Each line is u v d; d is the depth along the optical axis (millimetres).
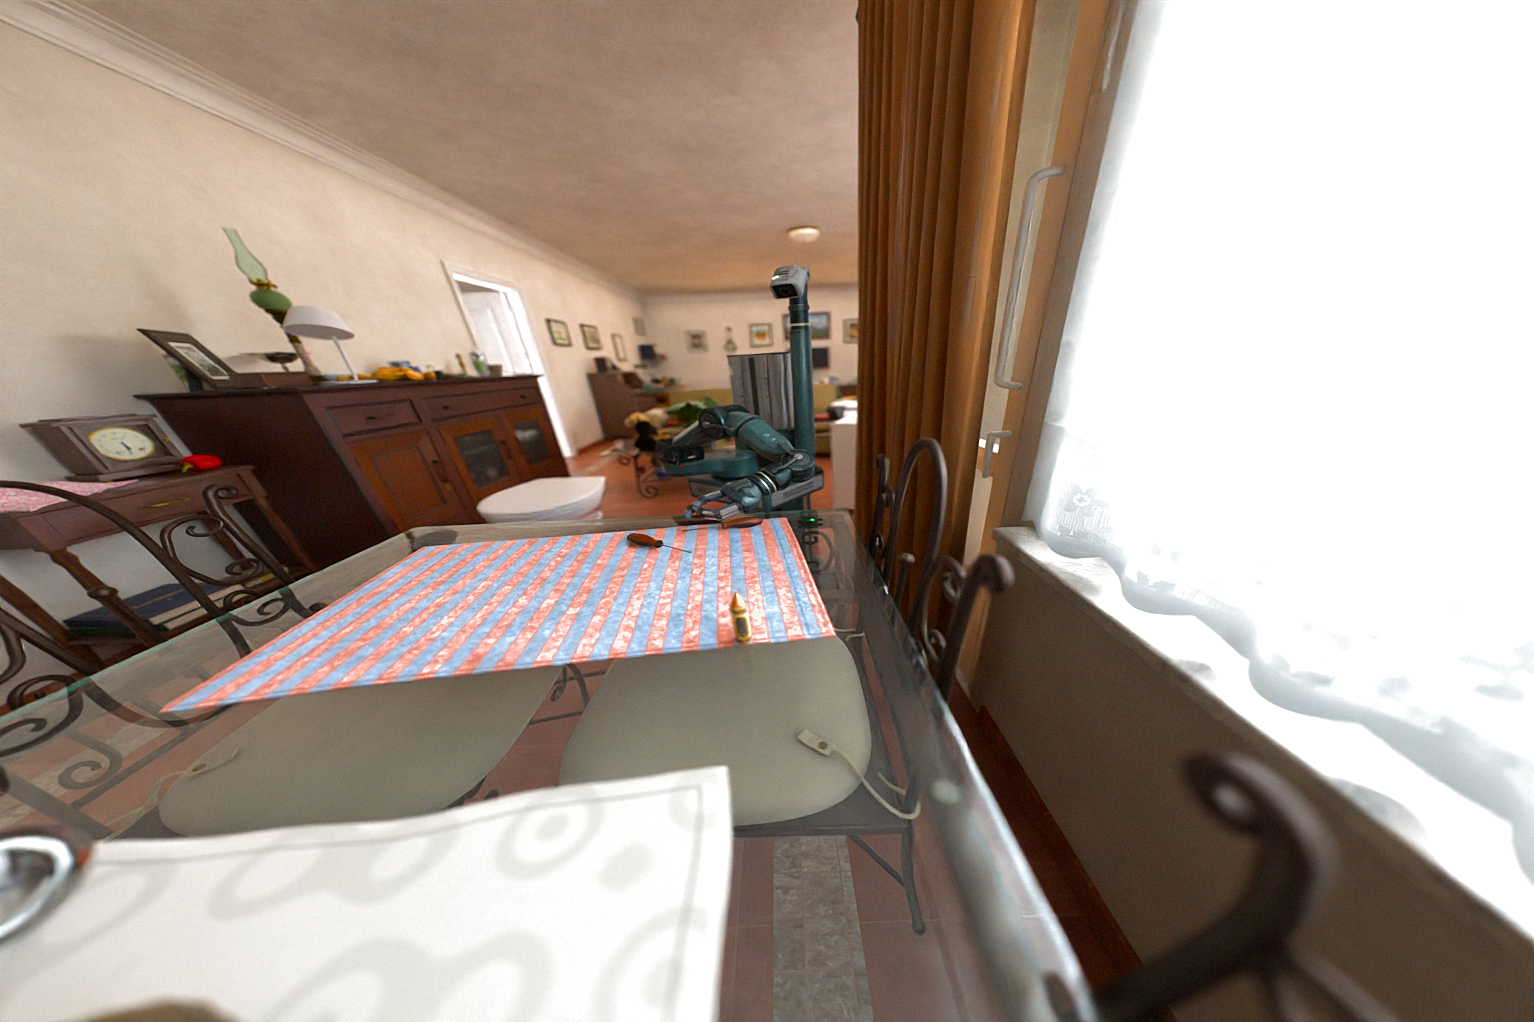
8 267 1312
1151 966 195
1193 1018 539
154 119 1655
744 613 459
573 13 1518
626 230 3927
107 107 1537
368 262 2497
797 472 803
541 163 2595
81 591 1400
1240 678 423
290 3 1426
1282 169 360
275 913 257
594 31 1603
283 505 1789
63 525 1179
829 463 3925
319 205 2246
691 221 3764
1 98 1322
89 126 1492
